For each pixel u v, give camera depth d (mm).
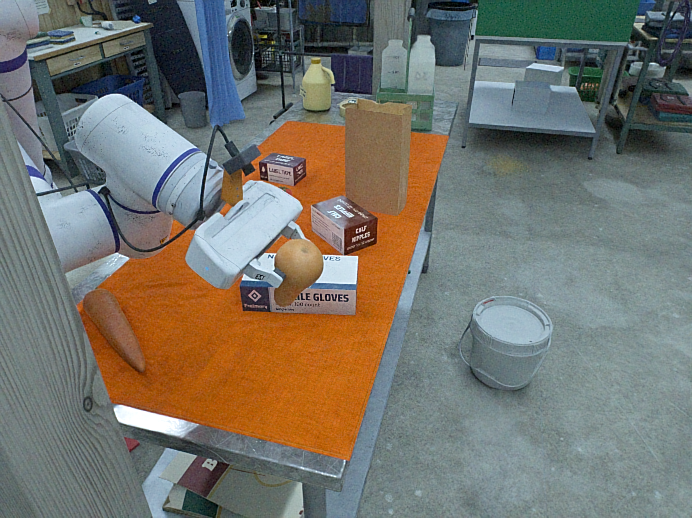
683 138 4481
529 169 3918
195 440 805
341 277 1059
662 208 3387
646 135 4543
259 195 735
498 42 3792
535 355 1937
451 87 5848
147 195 675
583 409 1992
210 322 1040
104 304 999
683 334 2354
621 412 1980
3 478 530
